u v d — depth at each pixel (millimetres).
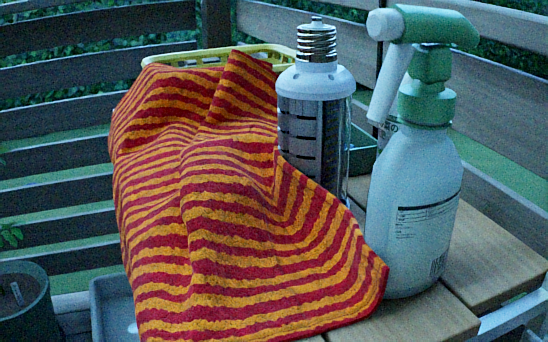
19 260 1341
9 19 2822
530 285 331
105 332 1383
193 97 561
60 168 1401
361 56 721
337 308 307
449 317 296
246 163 429
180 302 310
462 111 522
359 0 610
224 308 302
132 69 1368
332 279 335
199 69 569
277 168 397
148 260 348
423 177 274
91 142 1409
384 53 613
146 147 531
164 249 351
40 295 1191
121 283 1524
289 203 396
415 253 298
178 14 1352
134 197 443
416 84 273
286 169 386
